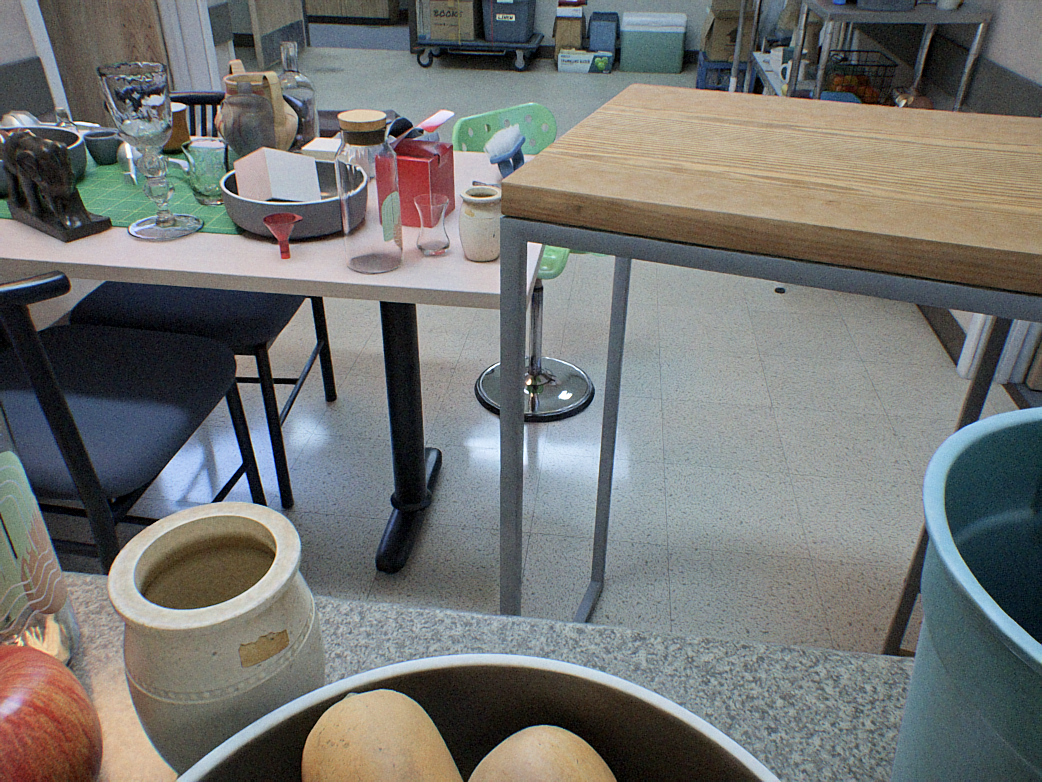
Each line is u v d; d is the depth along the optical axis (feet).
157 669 0.976
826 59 8.470
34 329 3.604
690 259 2.621
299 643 1.048
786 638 5.318
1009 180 2.796
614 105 3.655
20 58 7.530
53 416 3.810
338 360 8.273
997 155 3.046
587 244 2.728
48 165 4.264
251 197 4.420
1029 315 2.334
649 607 5.523
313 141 5.232
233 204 4.443
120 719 1.223
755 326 9.022
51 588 1.235
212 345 5.266
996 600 1.079
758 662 1.324
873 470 6.844
